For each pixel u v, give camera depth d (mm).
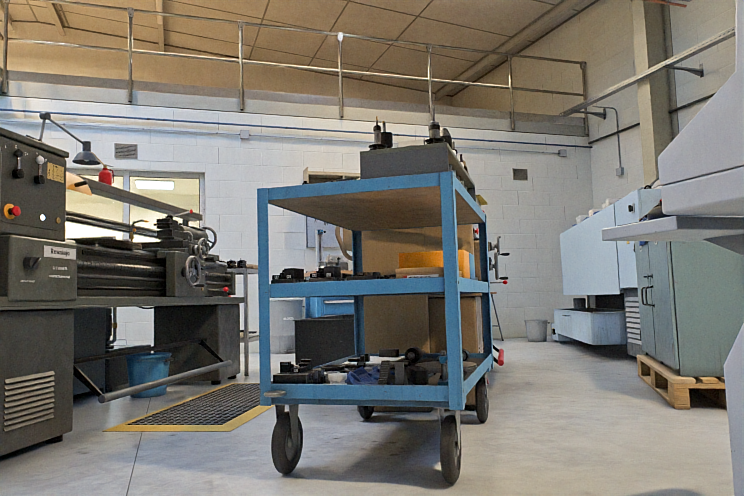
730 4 6449
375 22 9625
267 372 1927
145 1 9401
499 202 8062
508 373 4323
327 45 10654
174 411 3109
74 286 2591
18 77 6323
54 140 6378
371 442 2360
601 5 8389
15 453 2361
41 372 2422
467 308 2970
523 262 8092
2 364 2219
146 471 2044
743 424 1091
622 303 6726
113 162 6546
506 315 7934
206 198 6829
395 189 1857
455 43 10232
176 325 4252
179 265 3570
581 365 4667
